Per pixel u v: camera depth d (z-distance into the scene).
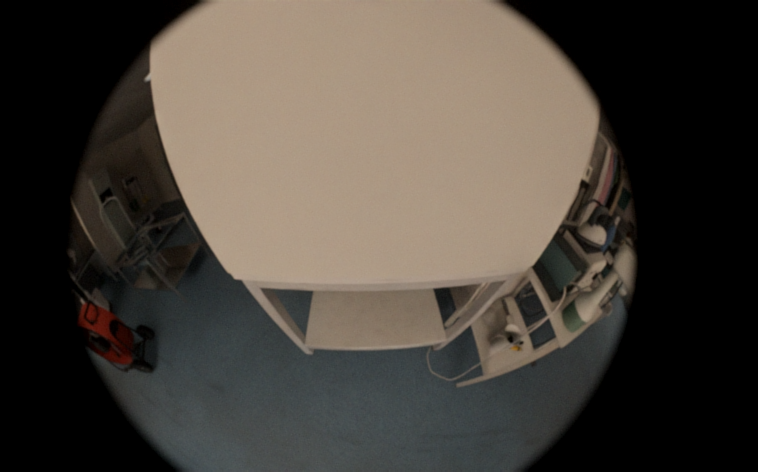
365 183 0.237
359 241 0.309
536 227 0.267
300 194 0.249
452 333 0.744
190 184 0.223
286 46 0.111
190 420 0.465
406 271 0.363
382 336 0.847
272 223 0.284
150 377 0.559
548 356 0.660
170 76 0.088
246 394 0.734
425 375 0.841
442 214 0.265
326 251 0.326
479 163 0.201
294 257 0.340
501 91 0.123
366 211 0.268
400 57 0.123
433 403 0.701
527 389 0.560
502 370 0.442
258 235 0.303
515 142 0.167
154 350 0.755
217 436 0.456
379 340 0.831
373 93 0.156
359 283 0.403
